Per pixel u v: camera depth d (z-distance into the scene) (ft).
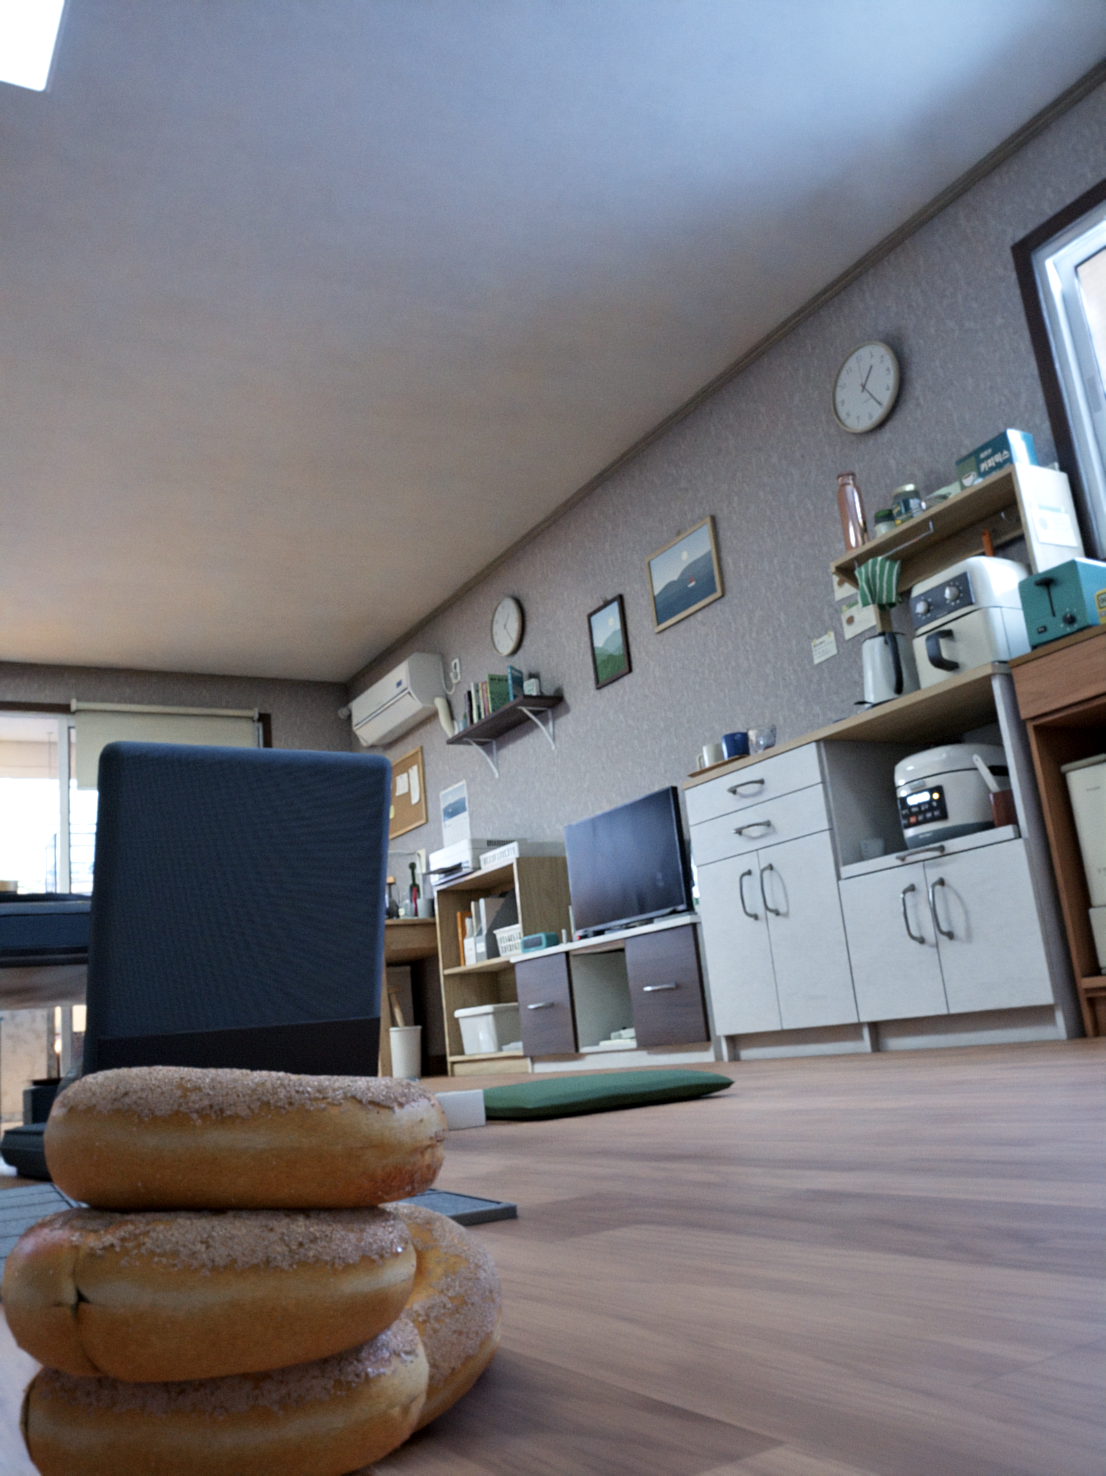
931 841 9.720
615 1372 1.370
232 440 14.817
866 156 10.981
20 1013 17.268
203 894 5.046
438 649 21.210
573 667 17.307
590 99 9.977
